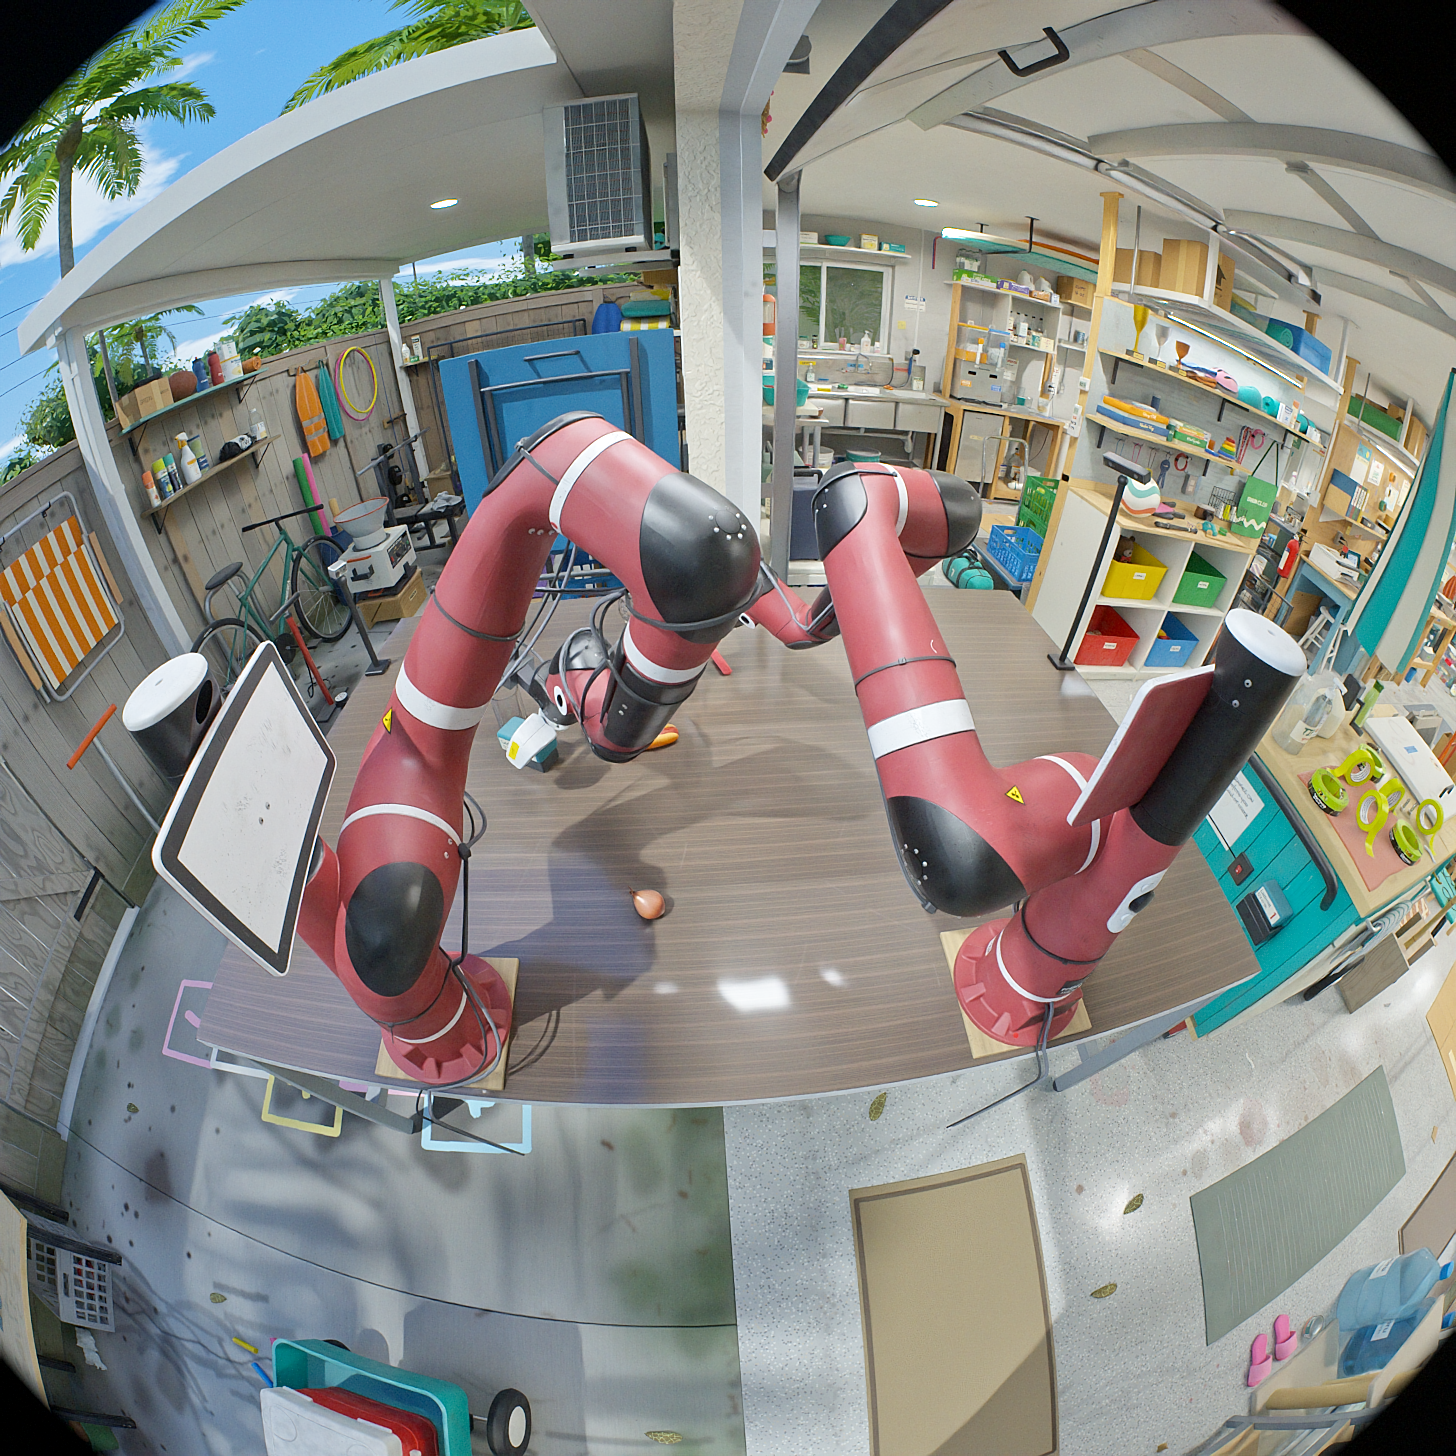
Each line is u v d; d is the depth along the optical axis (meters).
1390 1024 0.993
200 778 0.292
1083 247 2.388
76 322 0.705
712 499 0.404
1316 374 1.291
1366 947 0.658
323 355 2.730
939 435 4.033
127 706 0.260
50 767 1.166
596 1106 0.649
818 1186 1.137
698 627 0.444
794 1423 0.663
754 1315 0.896
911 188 2.043
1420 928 0.940
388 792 0.505
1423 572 0.557
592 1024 0.717
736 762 1.076
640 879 0.891
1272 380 1.626
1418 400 1.123
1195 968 0.697
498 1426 0.528
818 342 4.104
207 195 0.611
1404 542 0.590
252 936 0.316
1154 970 0.710
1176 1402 0.402
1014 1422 0.552
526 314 3.669
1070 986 0.584
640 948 0.803
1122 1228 0.902
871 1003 0.730
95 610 1.345
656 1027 0.715
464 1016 0.641
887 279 3.639
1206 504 2.240
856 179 2.023
